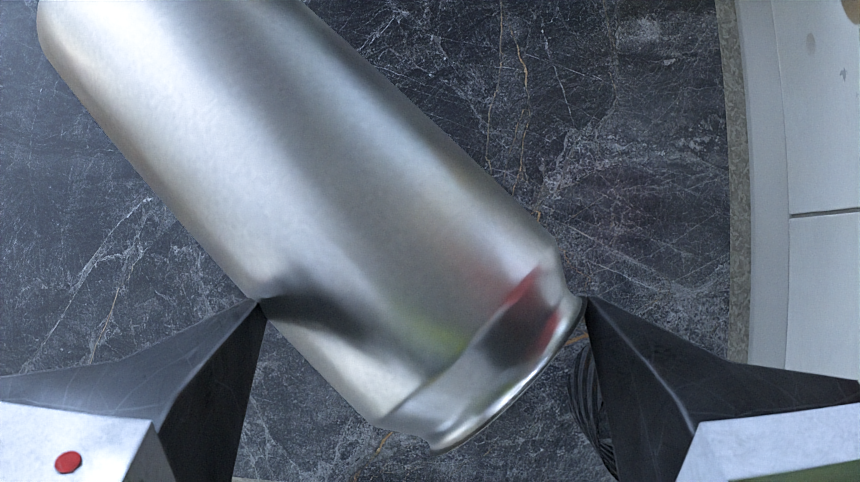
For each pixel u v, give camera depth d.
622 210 0.340
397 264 0.113
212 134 0.118
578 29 0.344
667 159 0.339
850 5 0.231
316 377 0.350
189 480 0.086
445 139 0.134
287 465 0.350
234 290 0.354
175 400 0.083
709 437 0.071
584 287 0.341
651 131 0.340
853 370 0.238
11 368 0.364
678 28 0.340
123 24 0.122
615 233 0.340
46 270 0.363
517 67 0.346
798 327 0.294
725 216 0.336
